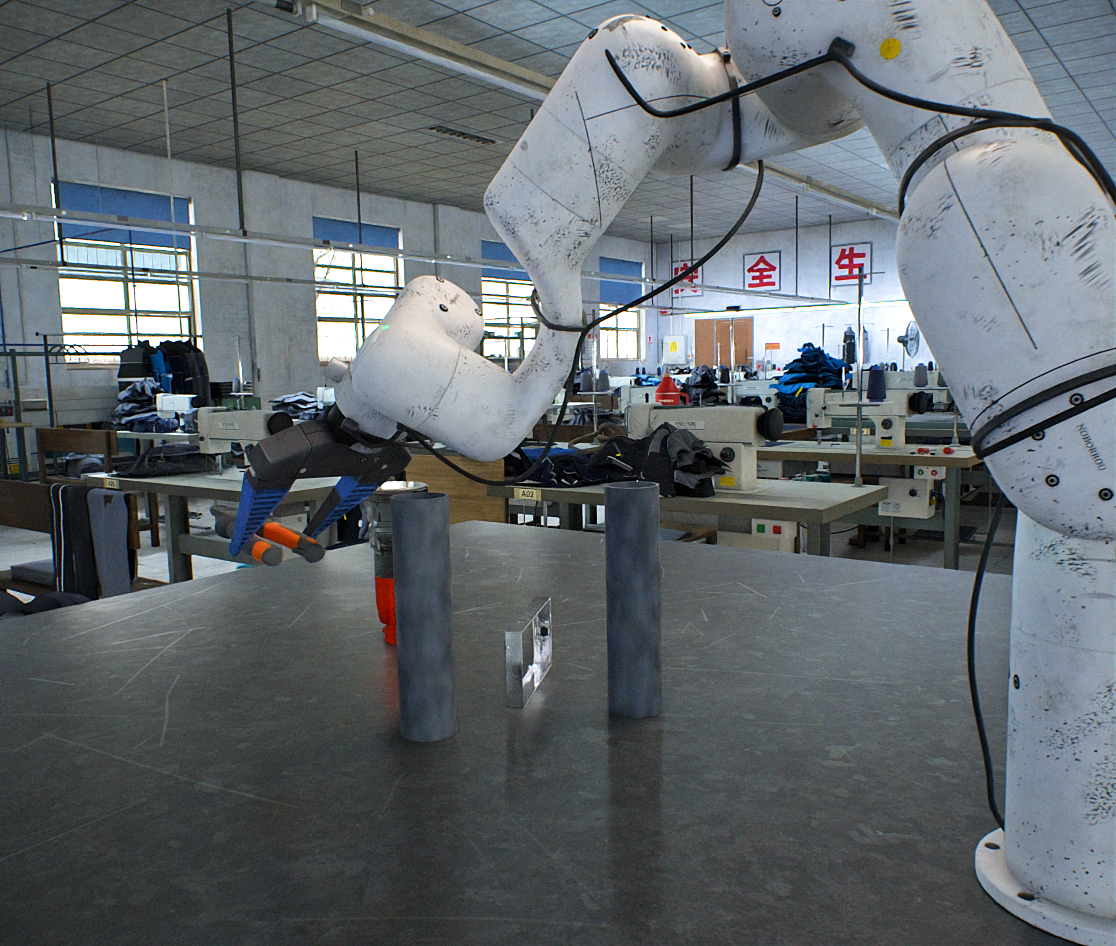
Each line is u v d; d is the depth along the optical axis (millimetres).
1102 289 413
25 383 11086
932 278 451
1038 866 521
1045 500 434
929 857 583
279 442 793
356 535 5509
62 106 9974
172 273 10257
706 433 2991
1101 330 412
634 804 662
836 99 586
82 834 637
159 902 552
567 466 3241
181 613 1225
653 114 589
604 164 615
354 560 1545
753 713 829
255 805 674
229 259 13206
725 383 6047
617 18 601
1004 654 978
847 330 19271
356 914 536
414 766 734
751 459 2976
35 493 3077
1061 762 505
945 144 461
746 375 13905
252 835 630
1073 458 421
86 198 11625
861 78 476
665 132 620
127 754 771
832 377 6184
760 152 676
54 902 555
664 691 890
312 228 14323
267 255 13563
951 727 788
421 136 11621
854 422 5633
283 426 3514
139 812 667
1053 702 506
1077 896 505
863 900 538
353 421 788
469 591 1310
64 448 6491
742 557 1497
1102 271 413
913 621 1109
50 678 971
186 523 4115
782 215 18561
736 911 530
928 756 731
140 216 12191
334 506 917
